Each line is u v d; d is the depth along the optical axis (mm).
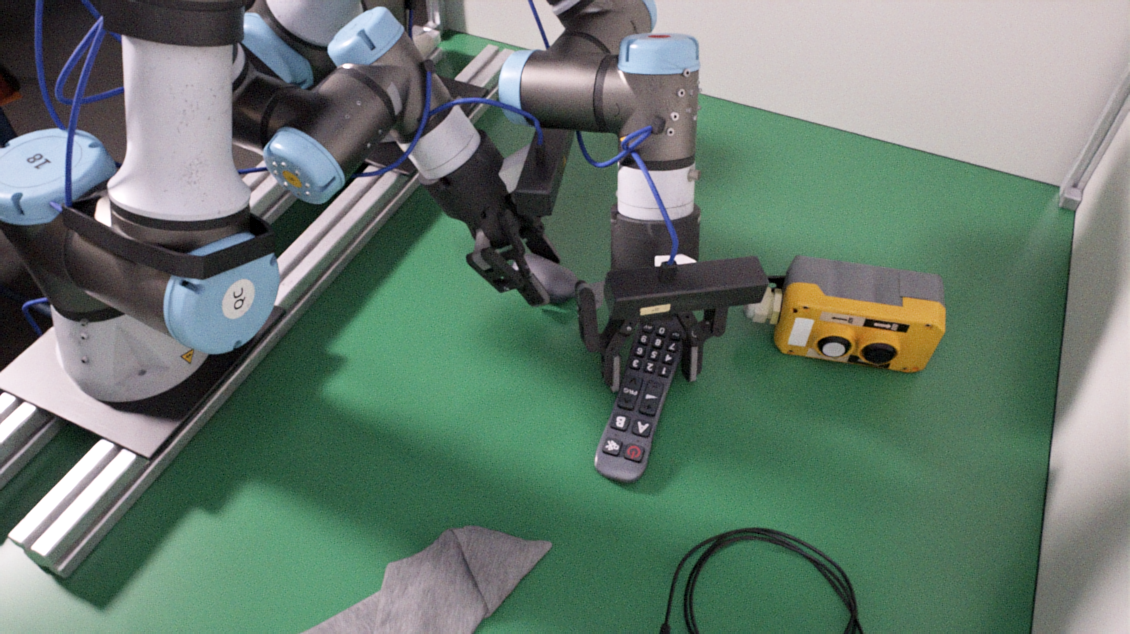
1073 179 965
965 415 783
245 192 597
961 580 677
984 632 650
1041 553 689
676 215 695
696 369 786
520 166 760
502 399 792
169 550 691
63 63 2570
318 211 963
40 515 666
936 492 730
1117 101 887
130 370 722
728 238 937
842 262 795
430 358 824
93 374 710
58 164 617
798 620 656
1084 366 746
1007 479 738
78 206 599
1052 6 870
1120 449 601
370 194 921
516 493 727
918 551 694
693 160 692
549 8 1128
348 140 669
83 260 596
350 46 682
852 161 1027
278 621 653
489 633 648
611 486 732
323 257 859
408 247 925
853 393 799
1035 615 654
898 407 788
